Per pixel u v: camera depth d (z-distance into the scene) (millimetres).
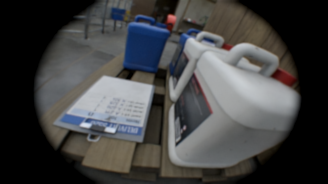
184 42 543
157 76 833
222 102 137
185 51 436
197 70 258
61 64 704
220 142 154
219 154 188
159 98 540
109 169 205
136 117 338
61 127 247
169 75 667
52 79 557
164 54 1532
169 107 422
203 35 358
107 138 263
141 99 414
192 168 251
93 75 469
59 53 832
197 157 201
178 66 480
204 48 303
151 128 455
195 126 187
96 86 409
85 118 287
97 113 312
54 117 261
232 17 765
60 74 613
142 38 492
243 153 190
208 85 181
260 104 100
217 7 990
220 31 901
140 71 613
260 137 142
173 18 3171
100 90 397
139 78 547
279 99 102
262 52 153
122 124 305
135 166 252
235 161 231
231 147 164
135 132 295
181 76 400
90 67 767
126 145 262
